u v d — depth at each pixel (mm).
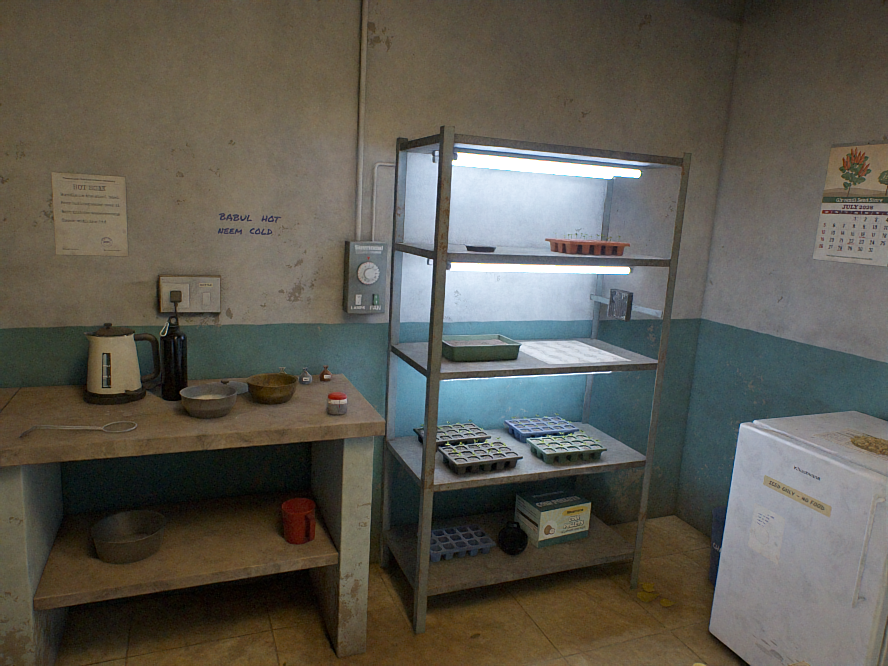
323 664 2106
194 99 2123
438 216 2012
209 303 2218
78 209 2058
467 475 2286
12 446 1613
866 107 2367
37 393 2039
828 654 1891
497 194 2602
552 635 2320
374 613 2386
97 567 1923
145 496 2314
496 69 2496
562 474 2393
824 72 2519
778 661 2052
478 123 2512
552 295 2795
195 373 2296
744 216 2889
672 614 2487
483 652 2209
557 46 2574
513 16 2480
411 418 2654
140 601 2376
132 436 1726
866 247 2373
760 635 2115
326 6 2220
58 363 2125
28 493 1734
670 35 2761
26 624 1746
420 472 2288
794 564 1992
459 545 2513
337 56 2266
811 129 2575
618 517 3194
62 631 2164
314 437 1899
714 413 3072
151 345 2058
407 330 2571
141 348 2212
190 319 2254
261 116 2211
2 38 1901
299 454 2502
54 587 1814
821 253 2540
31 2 1910
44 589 1803
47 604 1775
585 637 2320
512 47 2503
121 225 2113
